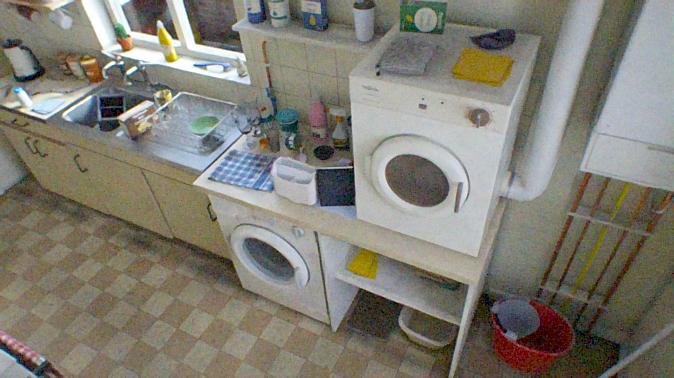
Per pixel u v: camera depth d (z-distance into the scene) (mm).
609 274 2129
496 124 1282
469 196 1508
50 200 3474
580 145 1783
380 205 1743
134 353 2515
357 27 1754
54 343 2592
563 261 2207
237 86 2459
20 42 2846
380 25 1846
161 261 2972
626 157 1423
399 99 1379
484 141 1344
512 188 1771
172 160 2246
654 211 1693
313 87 2215
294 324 2579
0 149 3475
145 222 2975
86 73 2831
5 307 2792
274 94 2347
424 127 1411
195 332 2583
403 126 1446
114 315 2700
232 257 2544
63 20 2639
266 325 2586
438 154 1415
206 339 2548
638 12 1208
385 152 1509
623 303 2204
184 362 2458
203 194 2427
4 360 1542
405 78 1365
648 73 1238
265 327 2577
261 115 2336
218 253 2817
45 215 3358
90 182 2961
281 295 2579
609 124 1375
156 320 2656
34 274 2963
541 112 1566
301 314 2622
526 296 2305
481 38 1491
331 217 1901
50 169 3126
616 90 1304
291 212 1937
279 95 2357
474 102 1270
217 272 2878
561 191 1958
